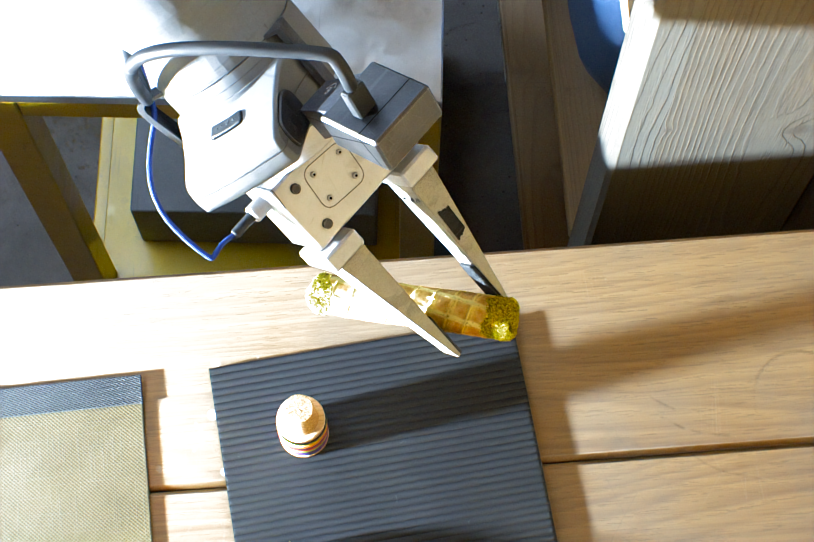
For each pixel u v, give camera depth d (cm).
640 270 122.1
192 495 117.1
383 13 148.2
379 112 89.0
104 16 94.0
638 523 116.5
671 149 129.3
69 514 116.4
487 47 225.9
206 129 96.1
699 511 116.8
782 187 138.7
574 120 162.5
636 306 121.3
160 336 120.6
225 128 94.7
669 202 140.1
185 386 119.5
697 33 110.8
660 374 119.8
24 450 117.7
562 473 117.6
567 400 119.2
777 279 121.9
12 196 219.3
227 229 197.3
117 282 121.8
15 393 118.8
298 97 95.5
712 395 119.3
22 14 148.1
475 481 116.9
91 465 117.4
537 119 208.0
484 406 118.5
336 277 109.7
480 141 221.8
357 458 117.4
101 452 117.7
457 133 222.1
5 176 220.2
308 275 122.0
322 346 120.4
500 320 107.3
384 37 147.5
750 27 110.6
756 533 116.3
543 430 118.5
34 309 121.2
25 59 146.8
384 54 147.0
